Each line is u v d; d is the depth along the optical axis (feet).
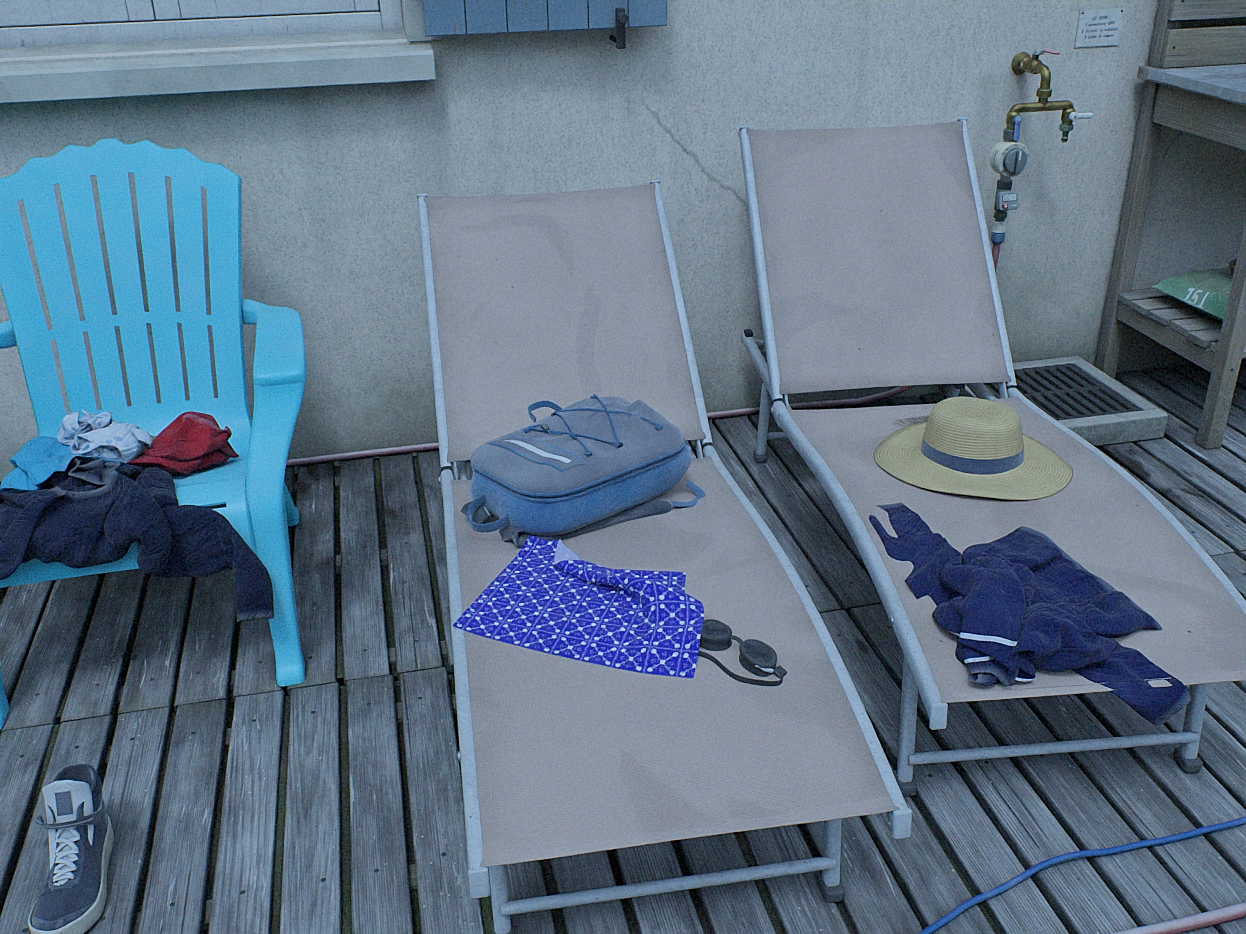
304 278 9.304
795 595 5.974
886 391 10.684
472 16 8.490
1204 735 6.656
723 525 6.744
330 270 9.320
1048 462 7.277
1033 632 5.491
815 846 5.974
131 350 8.225
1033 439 7.623
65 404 9.336
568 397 7.989
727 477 7.386
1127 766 6.438
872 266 8.880
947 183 9.111
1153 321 10.324
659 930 5.511
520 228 8.599
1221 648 5.754
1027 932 5.462
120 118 8.511
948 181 9.116
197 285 8.239
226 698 7.149
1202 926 5.432
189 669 7.385
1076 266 10.770
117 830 6.151
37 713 7.024
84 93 8.196
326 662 7.417
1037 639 5.458
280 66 8.390
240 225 8.247
